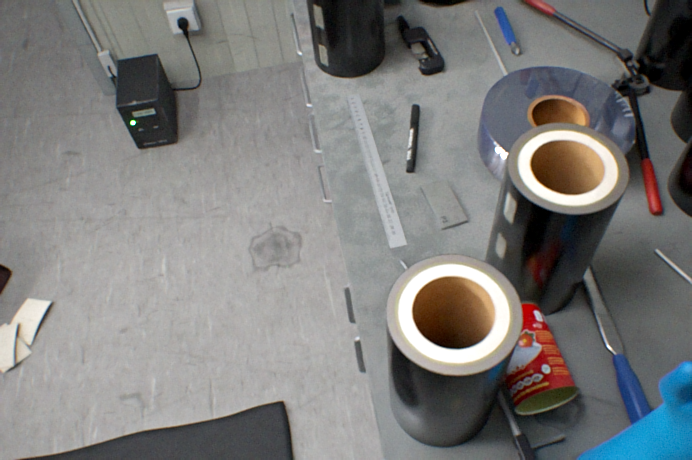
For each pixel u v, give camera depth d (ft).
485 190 3.135
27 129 7.678
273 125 7.479
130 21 7.156
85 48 7.290
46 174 7.270
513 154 2.259
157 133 7.197
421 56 3.631
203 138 7.431
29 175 7.277
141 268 6.505
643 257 2.880
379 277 2.904
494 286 1.981
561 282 2.504
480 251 2.947
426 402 2.080
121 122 7.650
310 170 7.076
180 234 6.707
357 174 3.237
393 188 3.175
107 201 7.005
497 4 3.894
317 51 3.566
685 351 2.629
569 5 3.850
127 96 6.850
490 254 2.659
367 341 2.736
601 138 2.276
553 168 2.424
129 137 7.509
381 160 3.277
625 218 2.999
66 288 6.427
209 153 7.300
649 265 2.856
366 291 2.868
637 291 2.790
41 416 5.712
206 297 6.277
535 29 3.751
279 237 6.614
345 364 5.813
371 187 3.186
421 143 3.324
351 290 2.881
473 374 1.833
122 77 7.018
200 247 6.603
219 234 6.678
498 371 1.919
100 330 6.147
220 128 7.502
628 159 3.188
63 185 7.166
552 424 2.499
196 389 5.766
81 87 8.024
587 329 2.707
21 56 8.417
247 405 5.657
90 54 7.365
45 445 5.567
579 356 2.644
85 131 7.604
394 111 3.459
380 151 3.311
